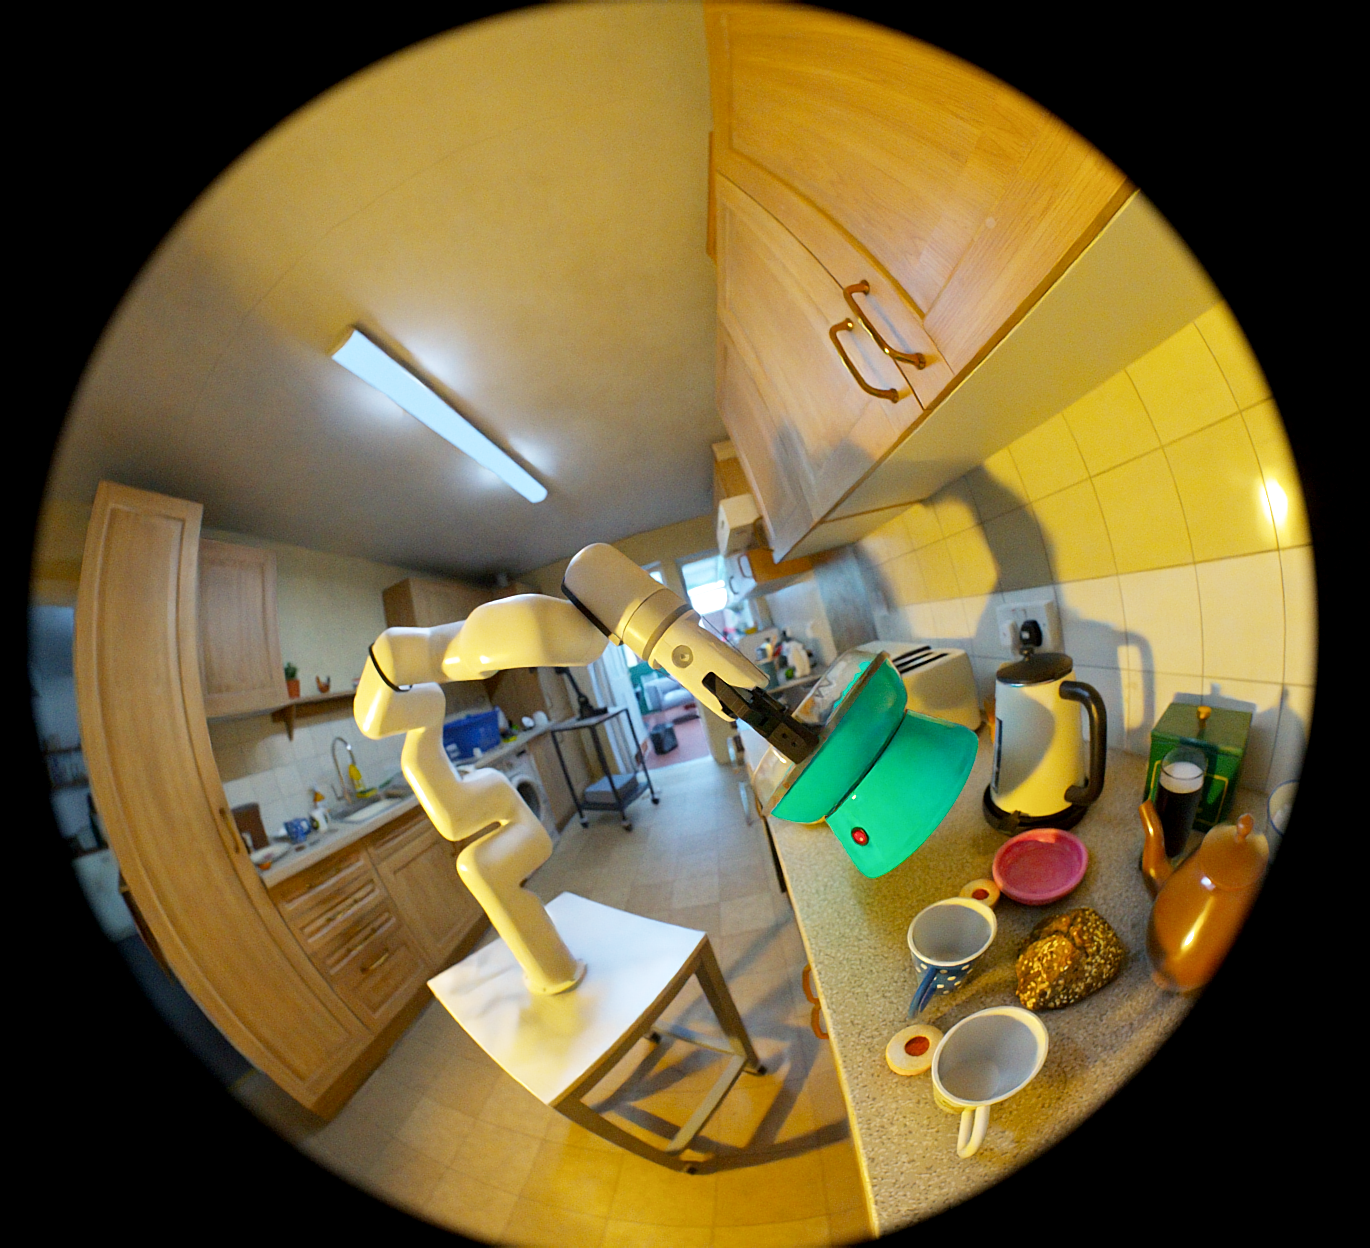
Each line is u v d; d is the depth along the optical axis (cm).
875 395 33.5
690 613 35.4
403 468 129.5
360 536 163.7
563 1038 29.6
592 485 220.2
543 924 44.7
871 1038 14.3
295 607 130.7
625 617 35.6
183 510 39.4
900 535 90.9
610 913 63.3
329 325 46.3
